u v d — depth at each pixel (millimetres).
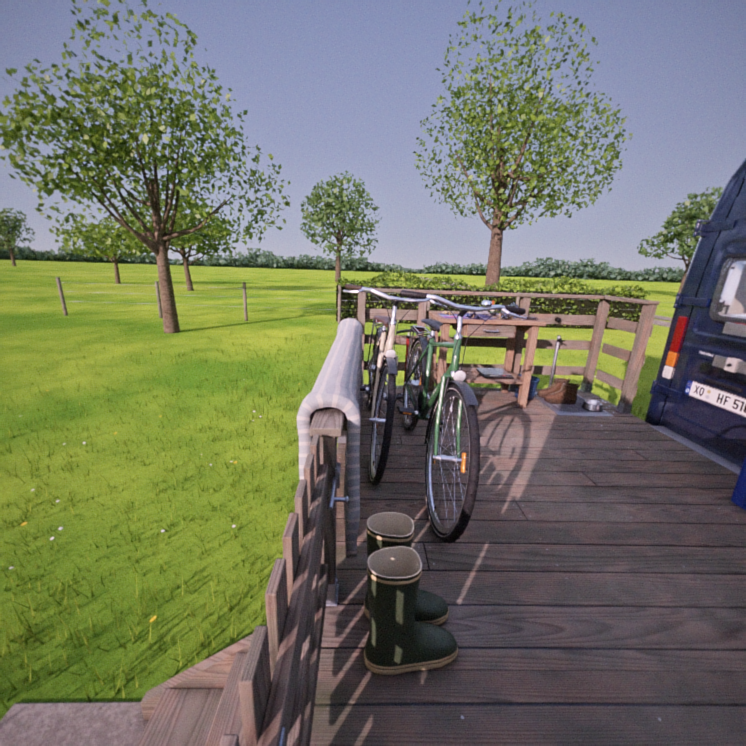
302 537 779
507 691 1020
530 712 974
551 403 3317
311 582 743
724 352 2409
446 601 1290
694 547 1596
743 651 1157
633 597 1334
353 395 1272
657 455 2414
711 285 2522
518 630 1194
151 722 1214
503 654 1118
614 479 2108
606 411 3178
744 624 1247
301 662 712
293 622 593
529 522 1716
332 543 1190
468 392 1425
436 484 1995
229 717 1087
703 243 2585
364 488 1936
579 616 1252
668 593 1357
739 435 2301
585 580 1401
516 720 955
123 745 1285
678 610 1289
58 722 1343
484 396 3453
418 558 1004
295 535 676
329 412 1185
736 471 2244
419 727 933
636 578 1419
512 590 1344
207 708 1257
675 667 1101
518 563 1471
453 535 1355
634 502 1899
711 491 2024
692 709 996
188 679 1304
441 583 1363
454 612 1249
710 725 962
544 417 2993
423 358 2328
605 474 2158
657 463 2310
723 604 1321
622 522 1745
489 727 939
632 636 1189
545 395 3437
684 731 947
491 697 1004
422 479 2039
